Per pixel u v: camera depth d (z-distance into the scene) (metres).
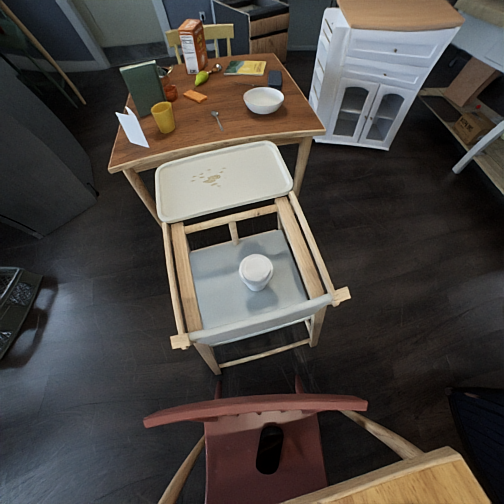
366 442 0.956
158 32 2.363
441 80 2.553
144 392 1.045
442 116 1.747
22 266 1.305
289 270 0.767
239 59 1.045
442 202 1.603
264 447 0.591
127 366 1.096
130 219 1.472
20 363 1.060
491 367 1.099
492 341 1.161
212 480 0.565
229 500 0.546
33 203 1.186
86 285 1.273
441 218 1.537
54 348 1.097
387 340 1.187
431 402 1.028
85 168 1.499
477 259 1.402
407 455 0.459
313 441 0.623
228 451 0.605
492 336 1.173
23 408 0.979
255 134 0.761
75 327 1.158
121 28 2.276
